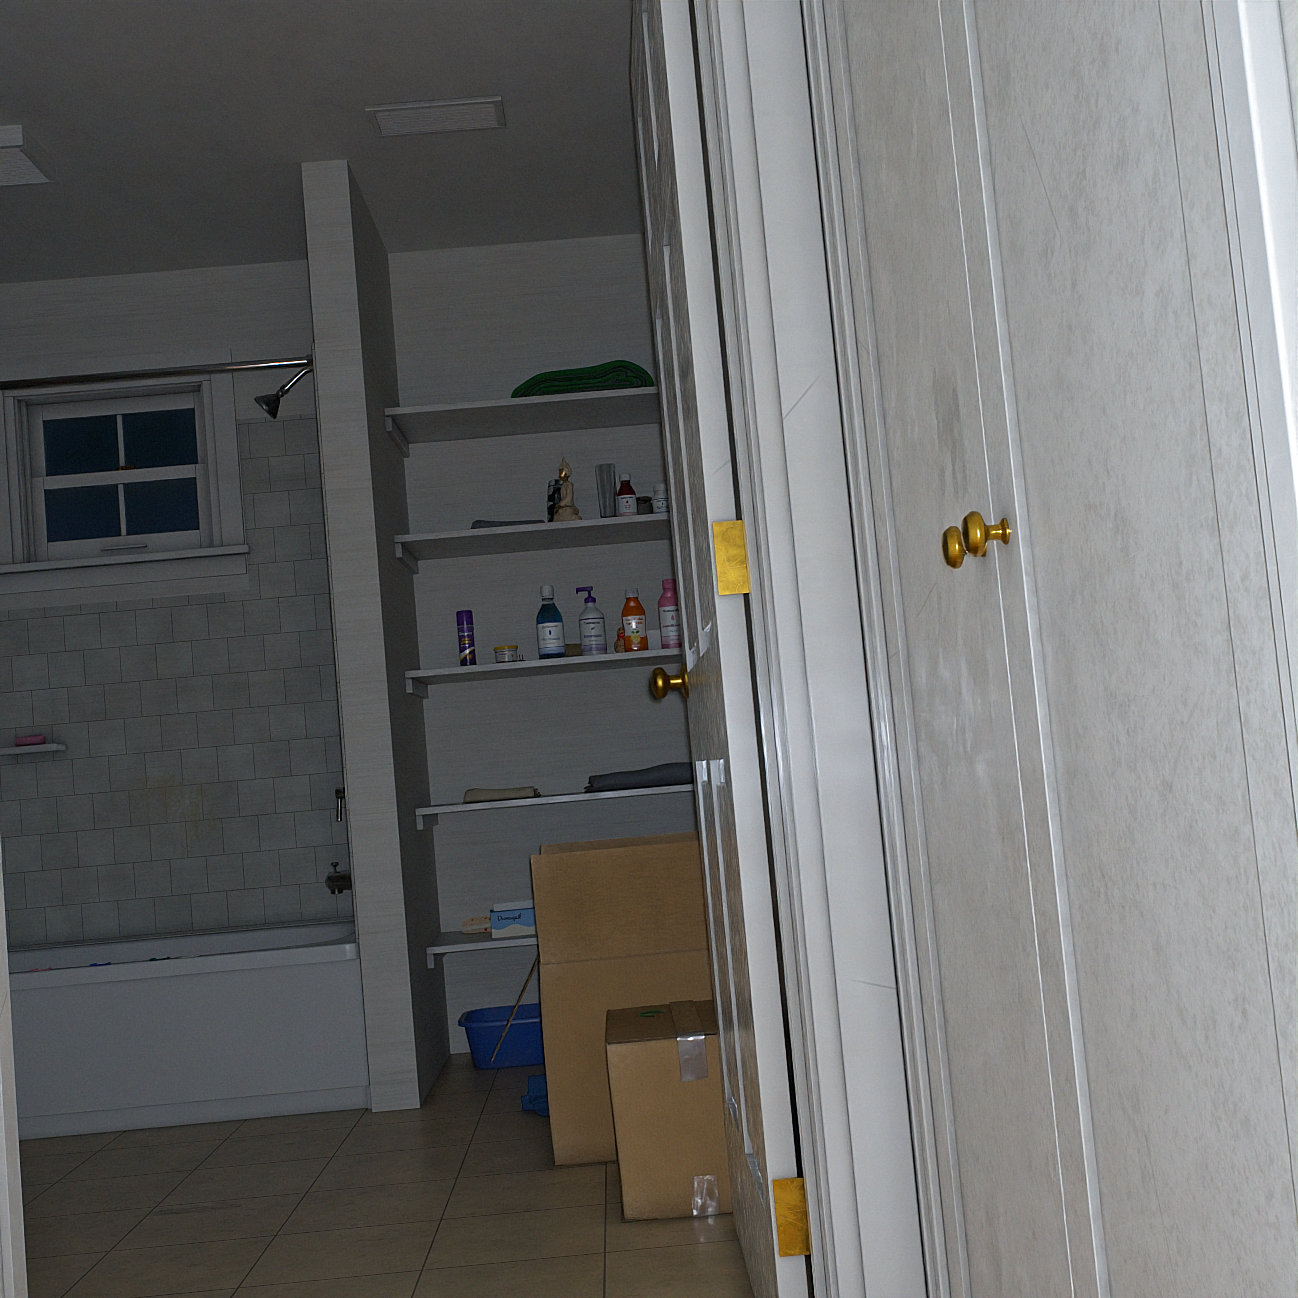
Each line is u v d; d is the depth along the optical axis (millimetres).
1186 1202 963
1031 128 1090
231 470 4948
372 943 4102
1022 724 1217
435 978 4635
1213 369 793
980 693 1380
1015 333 1173
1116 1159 1099
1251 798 792
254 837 4880
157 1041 4107
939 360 1426
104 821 4874
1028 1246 1379
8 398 4957
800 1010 1846
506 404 4573
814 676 1807
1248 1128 855
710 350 1986
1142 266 902
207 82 3725
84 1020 4107
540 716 4931
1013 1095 1386
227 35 3505
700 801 2737
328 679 4918
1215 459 800
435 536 4542
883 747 1785
